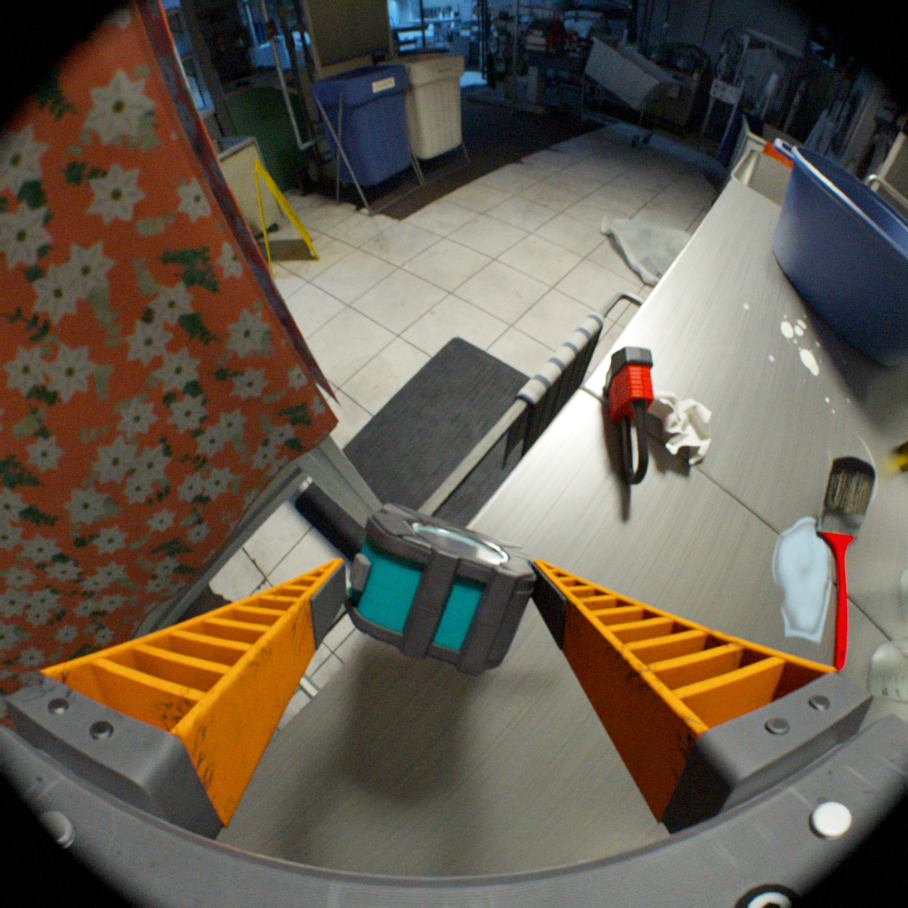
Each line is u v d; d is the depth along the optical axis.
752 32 1.478
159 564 0.225
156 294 0.136
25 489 0.109
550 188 2.041
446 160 2.271
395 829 0.166
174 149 0.098
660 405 0.274
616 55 1.844
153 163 0.093
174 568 0.241
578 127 2.705
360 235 1.836
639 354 0.252
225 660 0.069
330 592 0.126
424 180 2.118
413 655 0.124
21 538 0.113
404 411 1.321
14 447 0.097
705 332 0.334
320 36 1.143
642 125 2.932
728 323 0.341
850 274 0.273
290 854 0.149
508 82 2.854
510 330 1.481
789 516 0.247
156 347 0.154
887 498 0.243
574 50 2.276
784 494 0.256
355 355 1.450
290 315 0.229
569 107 2.667
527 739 0.195
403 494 1.186
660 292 0.359
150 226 0.111
